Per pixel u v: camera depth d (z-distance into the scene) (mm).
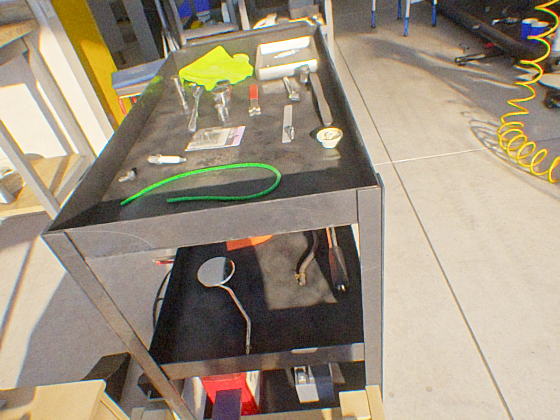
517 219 1498
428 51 3064
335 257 817
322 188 531
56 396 729
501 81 2443
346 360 667
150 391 1123
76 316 1482
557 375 1034
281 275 846
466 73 2623
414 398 1048
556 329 1132
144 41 3984
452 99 2362
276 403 962
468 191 1674
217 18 2862
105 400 749
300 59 966
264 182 566
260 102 802
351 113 584
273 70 879
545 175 1673
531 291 1243
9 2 1721
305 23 1070
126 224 462
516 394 1014
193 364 666
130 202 583
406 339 1185
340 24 4113
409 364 1123
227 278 844
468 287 1294
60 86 1988
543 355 1081
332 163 576
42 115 2087
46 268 1738
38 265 1764
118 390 1183
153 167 658
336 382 978
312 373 872
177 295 850
